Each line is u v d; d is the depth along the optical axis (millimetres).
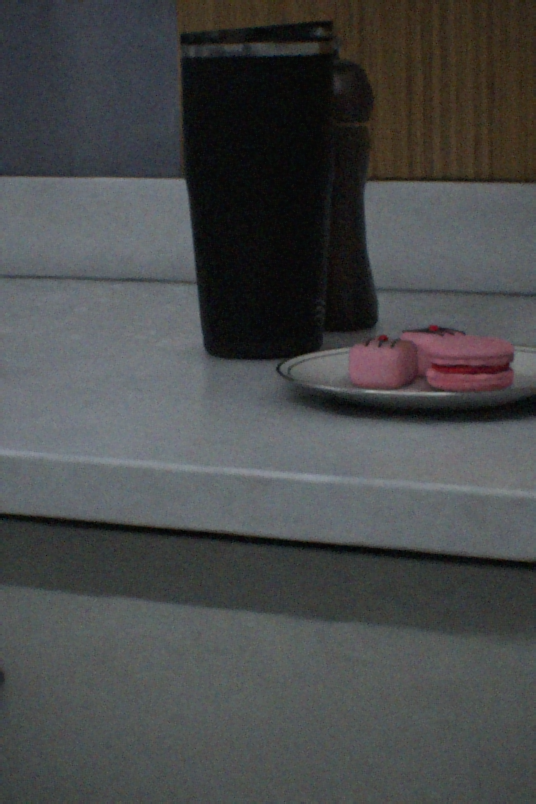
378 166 1484
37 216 1606
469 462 884
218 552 913
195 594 922
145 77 1555
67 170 1597
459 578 865
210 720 930
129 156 1572
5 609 968
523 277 1444
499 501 830
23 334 1302
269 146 1147
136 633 939
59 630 957
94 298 1478
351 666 894
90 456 913
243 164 1149
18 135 1611
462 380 1012
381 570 880
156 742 944
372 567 882
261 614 909
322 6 1482
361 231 1287
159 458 906
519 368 1081
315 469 876
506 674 863
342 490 860
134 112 1564
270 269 1164
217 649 922
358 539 860
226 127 1148
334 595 892
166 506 897
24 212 1610
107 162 1581
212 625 921
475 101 1444
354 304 1281
